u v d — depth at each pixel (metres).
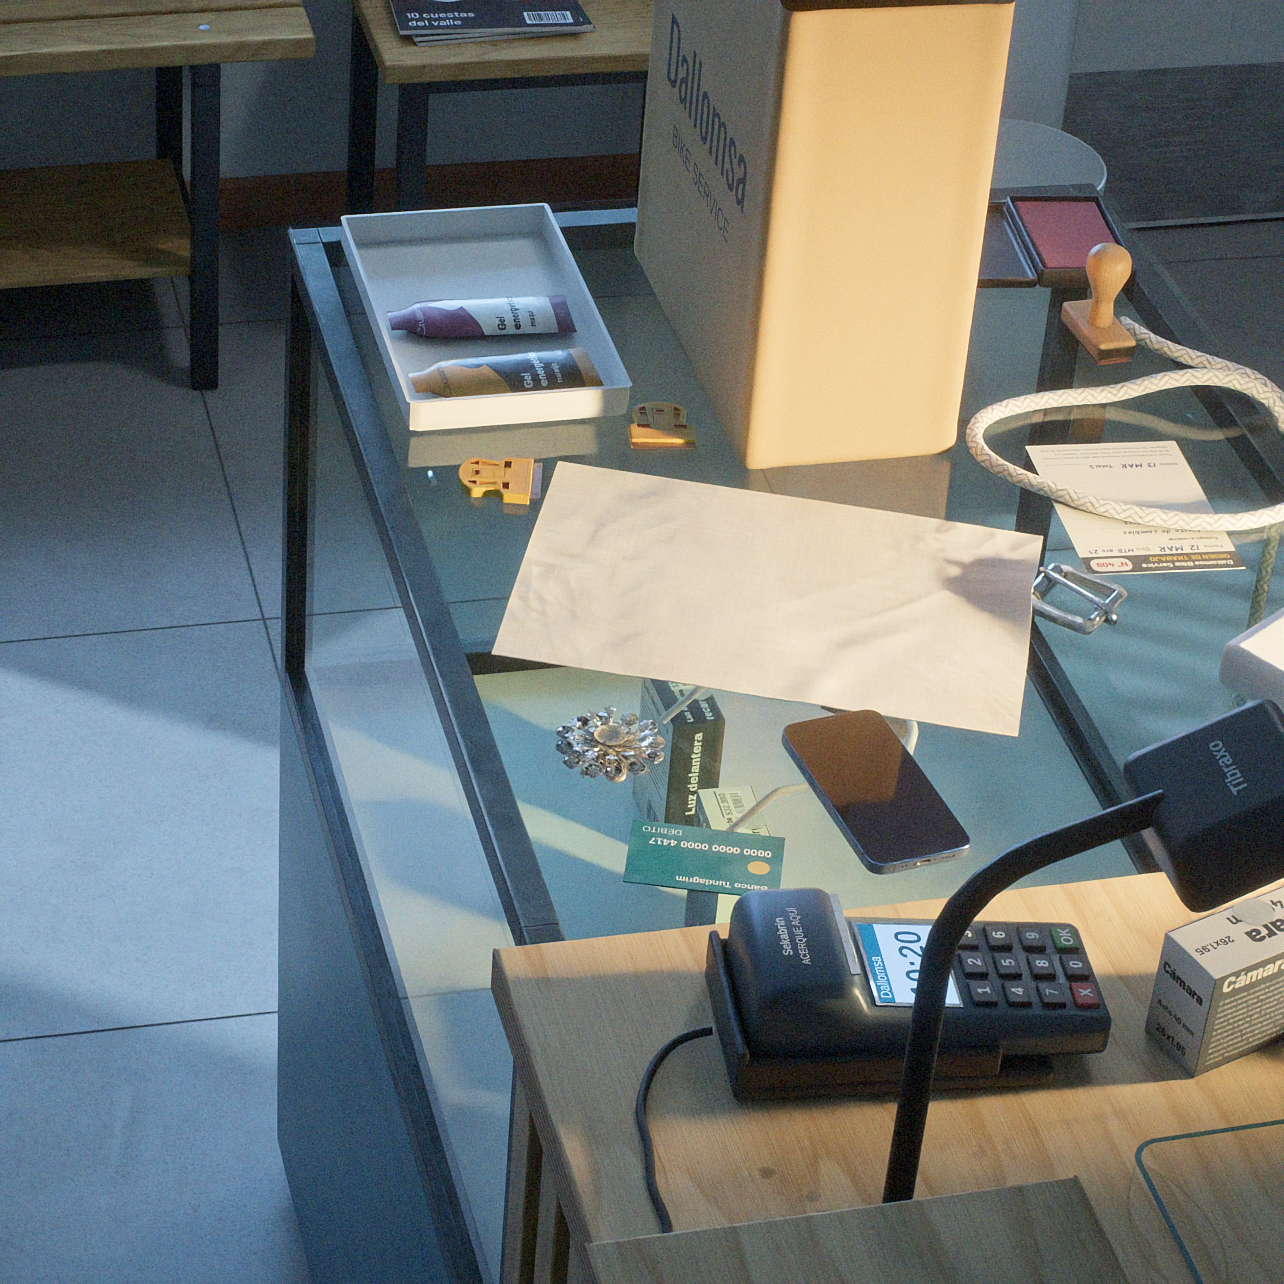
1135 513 2.179
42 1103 3.000
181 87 4.089
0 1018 3.085
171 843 3.306
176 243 3.962
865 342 2.172
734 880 1.866
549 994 1.781
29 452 3.849
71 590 3.637
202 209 3.841
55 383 3.972
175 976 3.150
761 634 2.053
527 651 2.024
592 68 3.828
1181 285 4.354
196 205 3.836
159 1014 3.106
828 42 2.039
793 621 2.067
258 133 4.241
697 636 2.047
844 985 1.698
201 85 3.752
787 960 1.709
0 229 3.963
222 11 3.781
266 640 3.588
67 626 3.584
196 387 3.974
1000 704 2.014
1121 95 4.325
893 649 2.052
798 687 2.013
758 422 2.185
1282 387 4.164
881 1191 1.679
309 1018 2.672
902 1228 1.406
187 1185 2.932
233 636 3.590
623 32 3.870
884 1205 1.416
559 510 2.149
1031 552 2.147
